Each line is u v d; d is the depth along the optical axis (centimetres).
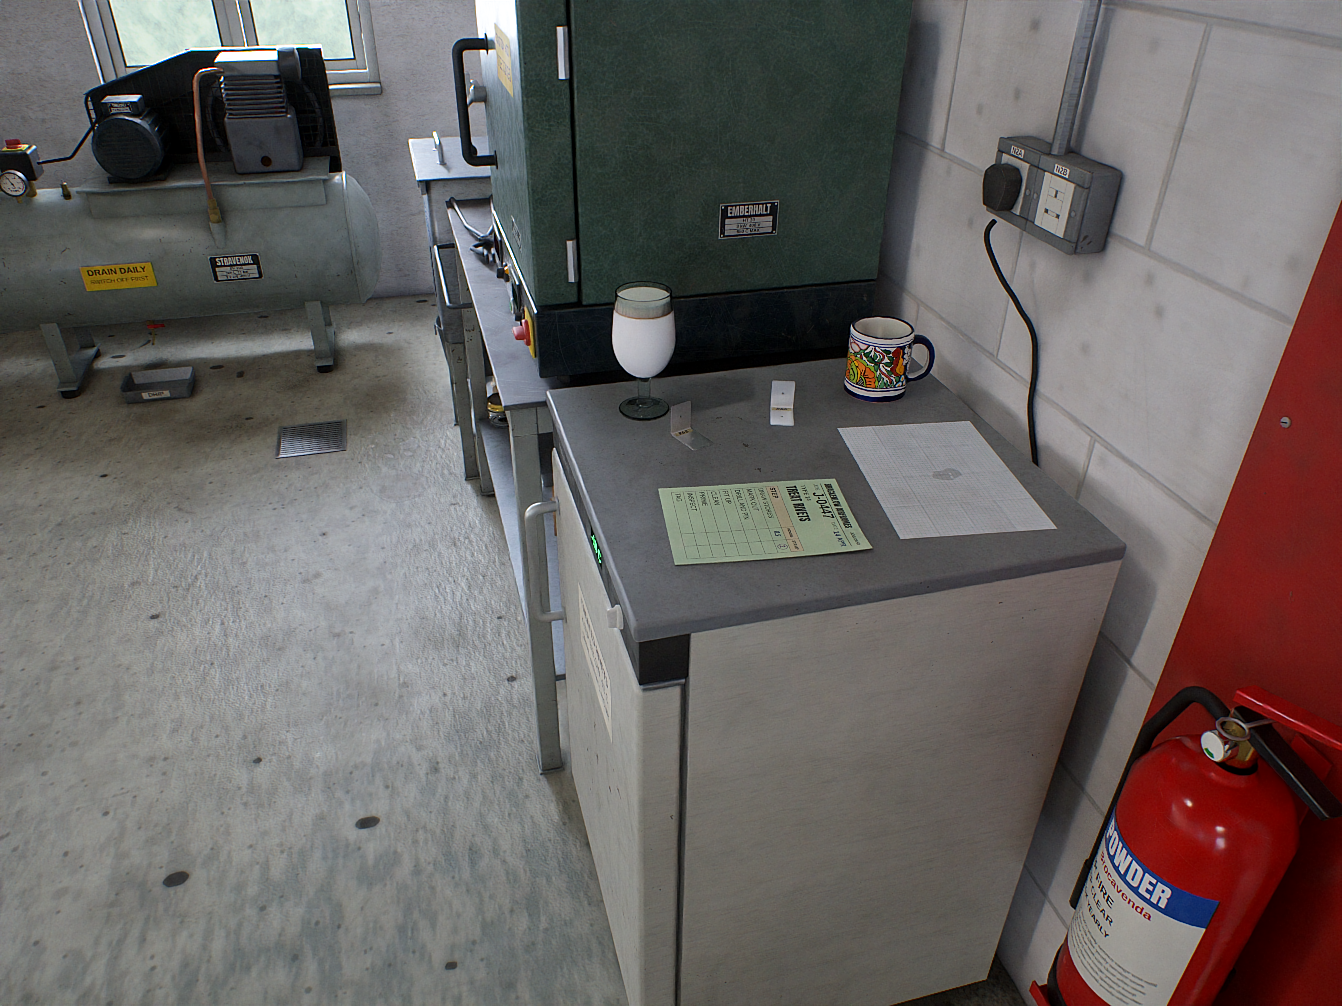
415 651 218.8
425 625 226.3
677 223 140.3
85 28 325.5
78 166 346.1
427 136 370.9
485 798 184.4
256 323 374.6
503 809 182.3
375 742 196.0
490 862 172.6
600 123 130.2
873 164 143.3
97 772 188.9
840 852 122.3
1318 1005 94.6
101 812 180.9
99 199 296.1
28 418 309.0
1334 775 89.3
